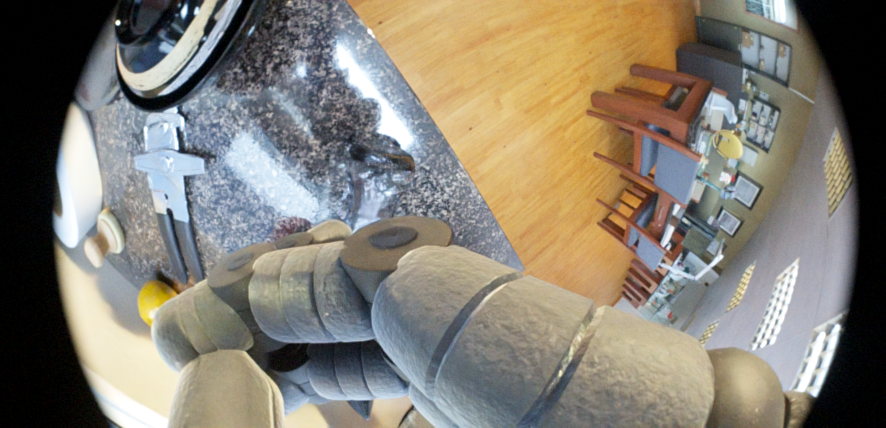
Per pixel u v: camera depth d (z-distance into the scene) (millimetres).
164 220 87
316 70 118
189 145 87
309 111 131
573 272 2552
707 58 973
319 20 97
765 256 1186
